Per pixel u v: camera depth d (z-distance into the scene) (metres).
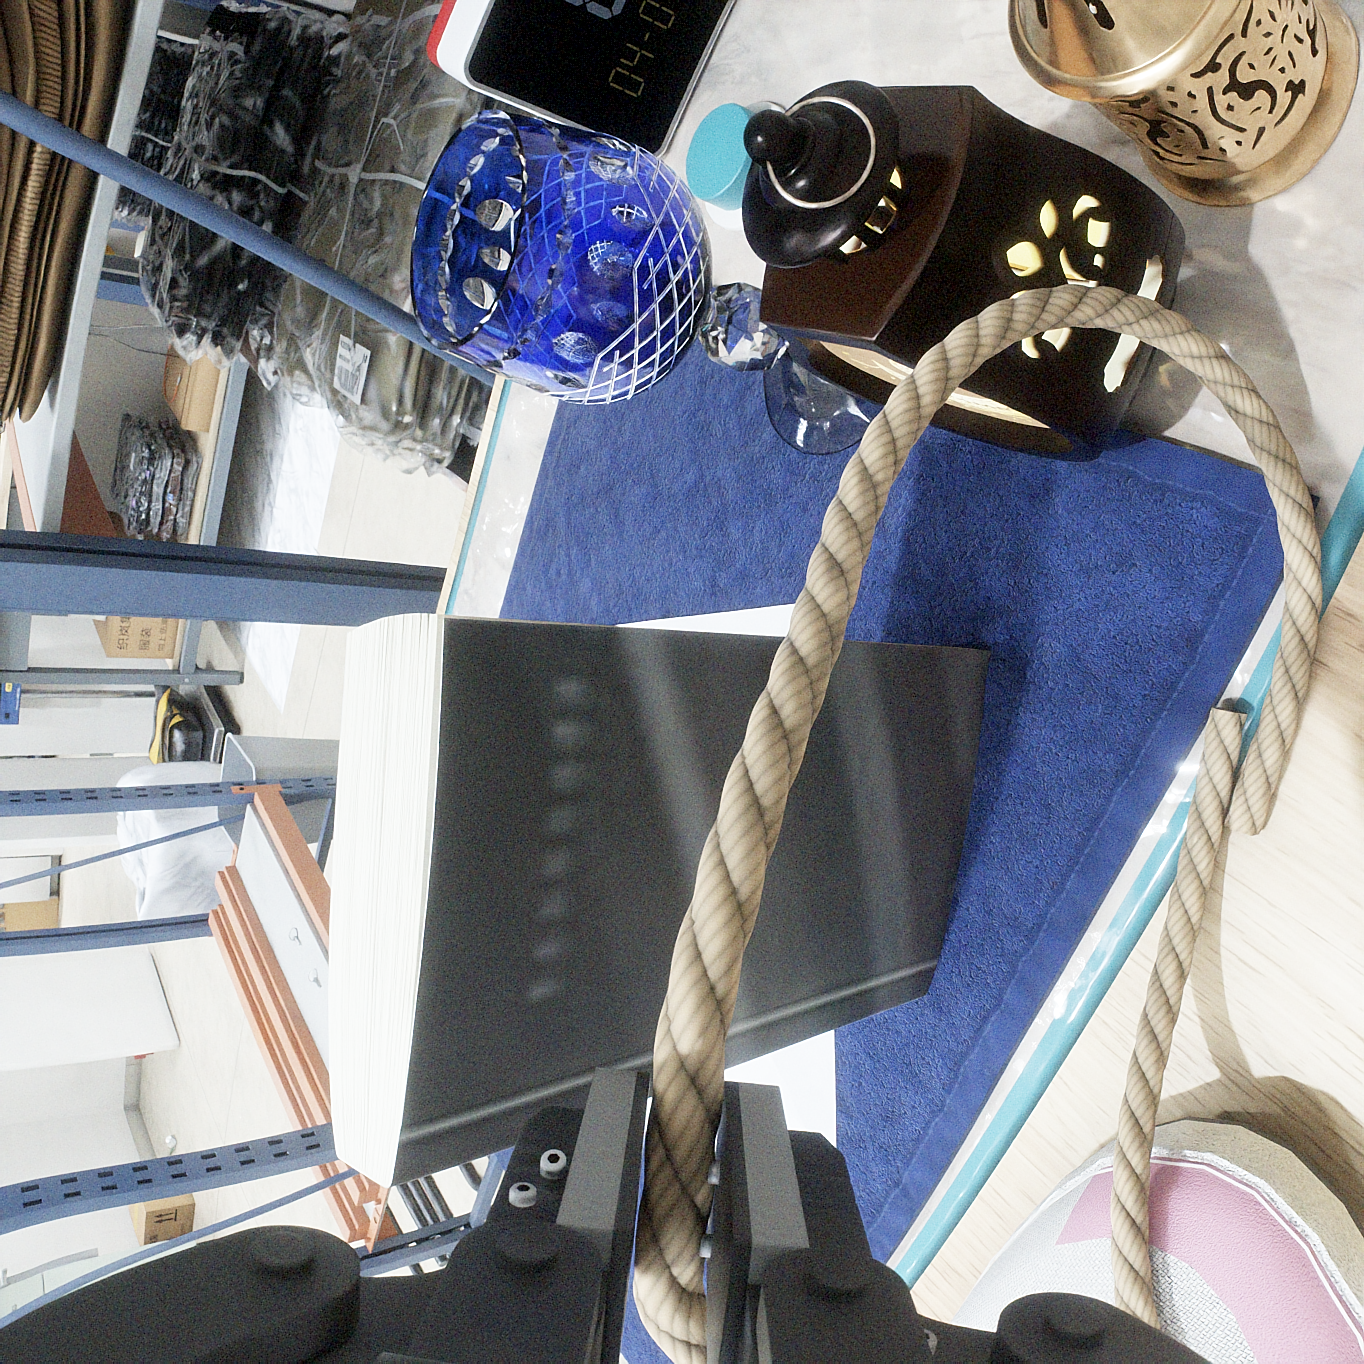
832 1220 0.096
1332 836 0.221
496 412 0.514
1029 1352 0.068
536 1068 0.196
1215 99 0.197
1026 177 0.199
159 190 0.484
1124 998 0.258
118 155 0.465
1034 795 0.275
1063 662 0.269
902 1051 0.306
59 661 3.498
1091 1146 0.263
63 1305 0.061
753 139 0.183
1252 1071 0.231
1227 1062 0.236
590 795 0.193
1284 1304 0.183
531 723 0.182
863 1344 0.069
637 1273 0.111
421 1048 0.176
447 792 0.172
